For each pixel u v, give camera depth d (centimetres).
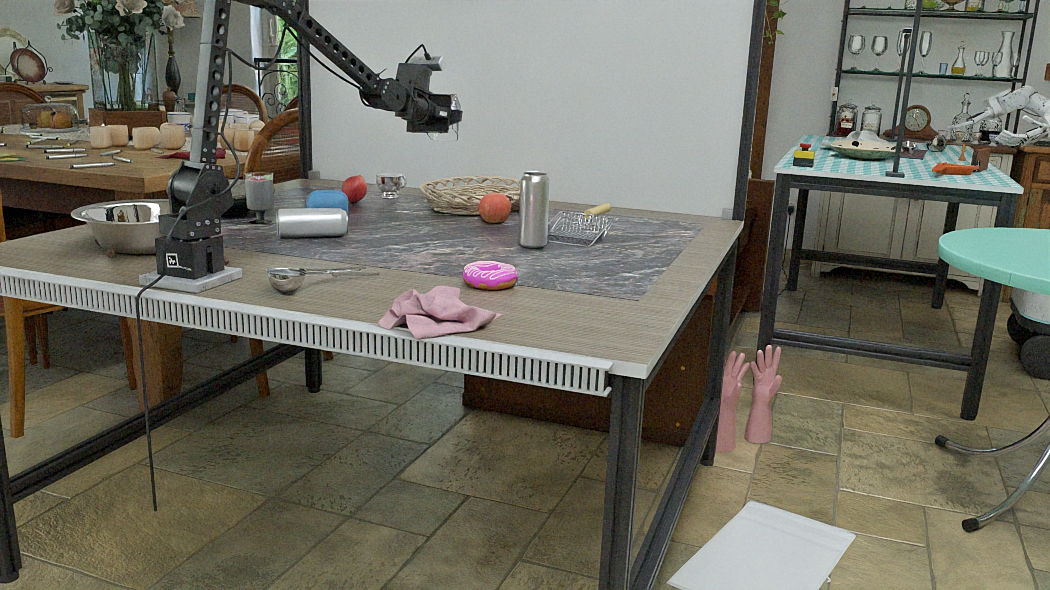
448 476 248.2
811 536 223.7
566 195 260.7
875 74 489.6
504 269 163.1
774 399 314.9
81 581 192.8
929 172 309.2
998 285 288.5
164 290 153.8
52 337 347.9
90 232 196.8
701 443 224.1
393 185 252.7
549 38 250.9
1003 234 257.1
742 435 283.1
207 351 339.7
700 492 244.8
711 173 244.9
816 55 502.0
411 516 226.3
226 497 231.6
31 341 315.4
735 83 236.9
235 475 243.6
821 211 487.0
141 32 326.7
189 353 336.6
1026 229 267.1
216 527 217.1
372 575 200.2
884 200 473.8
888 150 331.8
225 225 209.3
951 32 474.7
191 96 606.2
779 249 311.0
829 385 330.1
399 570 202.9
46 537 209.2
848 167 313.5
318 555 207.2
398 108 191.7
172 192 157.3
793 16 501.4
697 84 240.3
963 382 338.6
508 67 257.1
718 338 251.3
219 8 152.6
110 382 305.1
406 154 275.0
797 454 270.9
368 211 234.0
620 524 135.3
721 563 210.3
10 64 508.7
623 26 243.2
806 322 409.4
